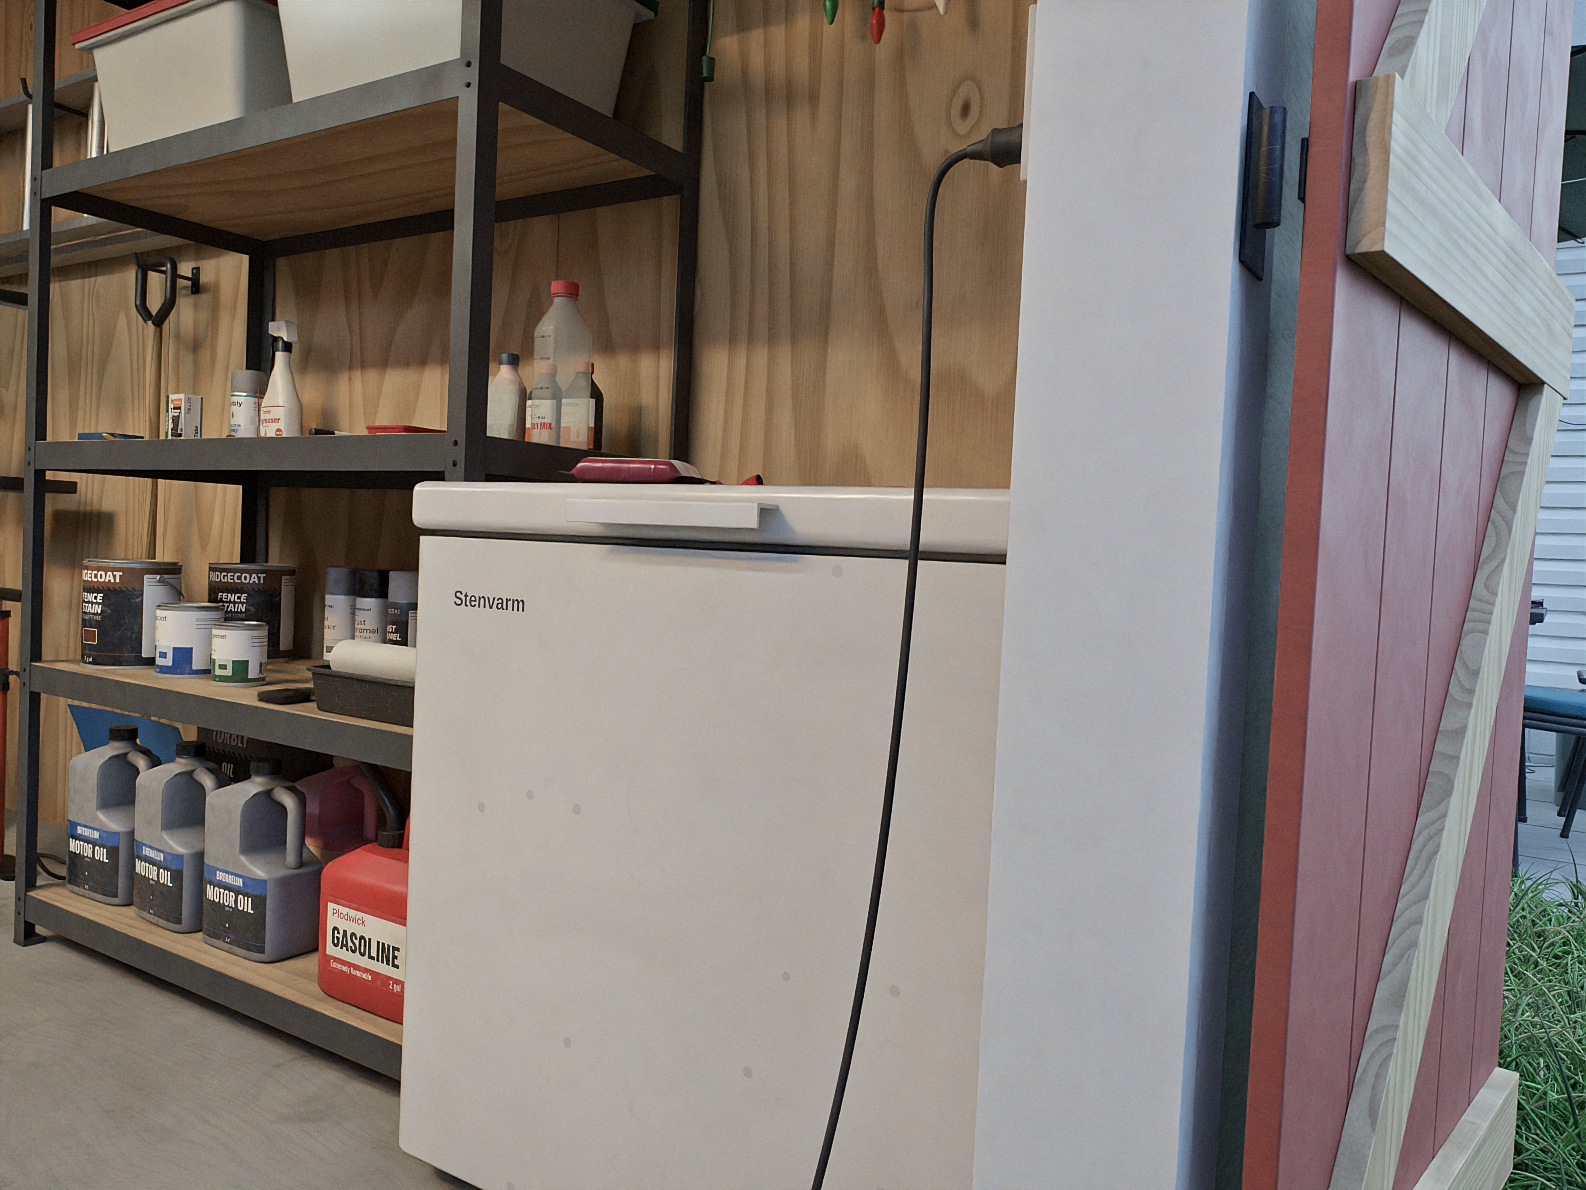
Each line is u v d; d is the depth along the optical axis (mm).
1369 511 674
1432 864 778
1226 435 636
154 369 2568
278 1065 1726
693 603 1176
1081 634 670
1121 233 656
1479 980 1003
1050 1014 681
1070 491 673
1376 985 750
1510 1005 1715
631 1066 1224
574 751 1264
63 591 2978
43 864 2487
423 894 1397
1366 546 674
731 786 1152
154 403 2572
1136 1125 655
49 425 3010
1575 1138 1460
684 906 1185
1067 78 672
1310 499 612
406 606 2076
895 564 1053
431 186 2041
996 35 1604
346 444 1640
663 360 1922
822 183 1756
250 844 1880
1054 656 679
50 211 2143
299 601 2451
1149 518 649
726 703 1155
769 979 1129
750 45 1825
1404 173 619
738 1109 1150
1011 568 693
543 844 1290
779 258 1798
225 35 1885
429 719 1389
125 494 2816
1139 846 653
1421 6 644
